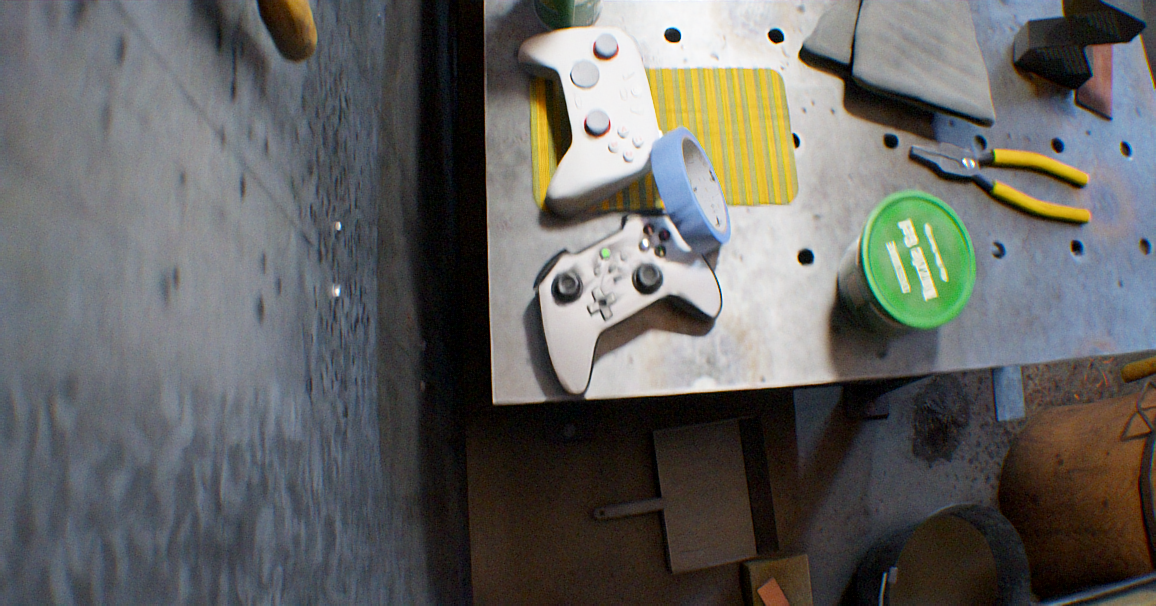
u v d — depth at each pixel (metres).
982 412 1.634
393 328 0.859
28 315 0.212
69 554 0.224
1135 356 1.669
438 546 1.104
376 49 0.798
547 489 1.581
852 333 0.732
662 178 0.663
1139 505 1.133
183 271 0.336
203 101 0.358
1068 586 1.419
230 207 0.397
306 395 0.525
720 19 0.788
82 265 0.247
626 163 0.705
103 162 0.262
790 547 1.572
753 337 0.728
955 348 0.732
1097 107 0.787
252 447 0.414
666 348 0.724
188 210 0.343
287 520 0.464
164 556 0.296
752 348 0.726
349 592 0.596
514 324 0.724
